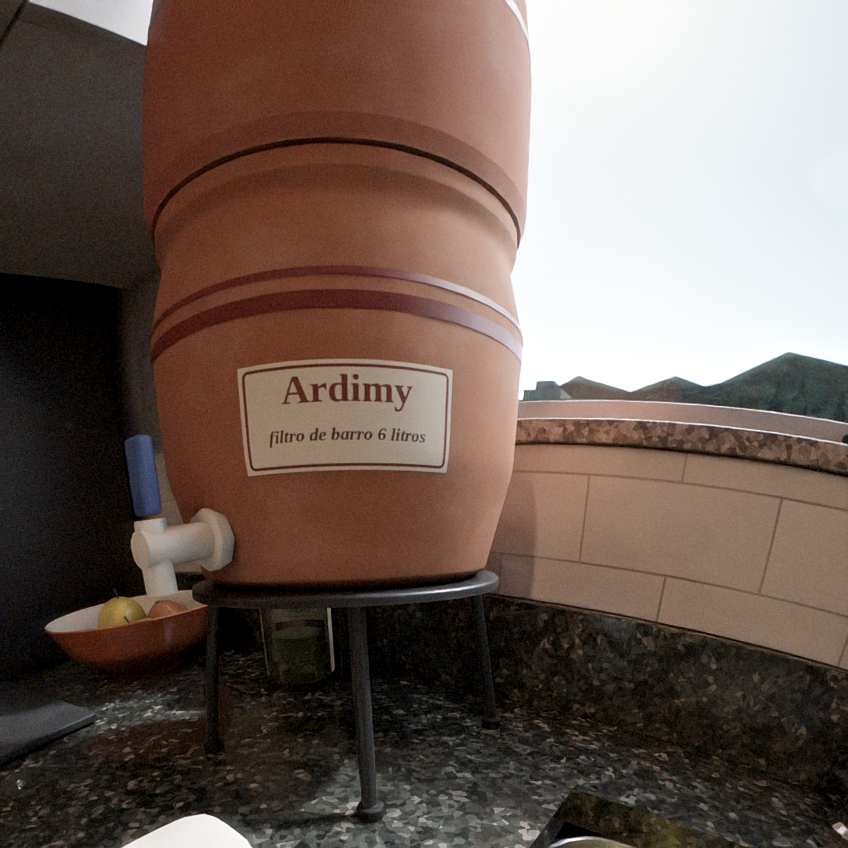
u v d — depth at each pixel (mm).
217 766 350
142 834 278
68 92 122
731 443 266
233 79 85
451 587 258
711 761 373
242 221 129
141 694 486
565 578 393
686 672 363
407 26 75
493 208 149
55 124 147
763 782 347
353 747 377
